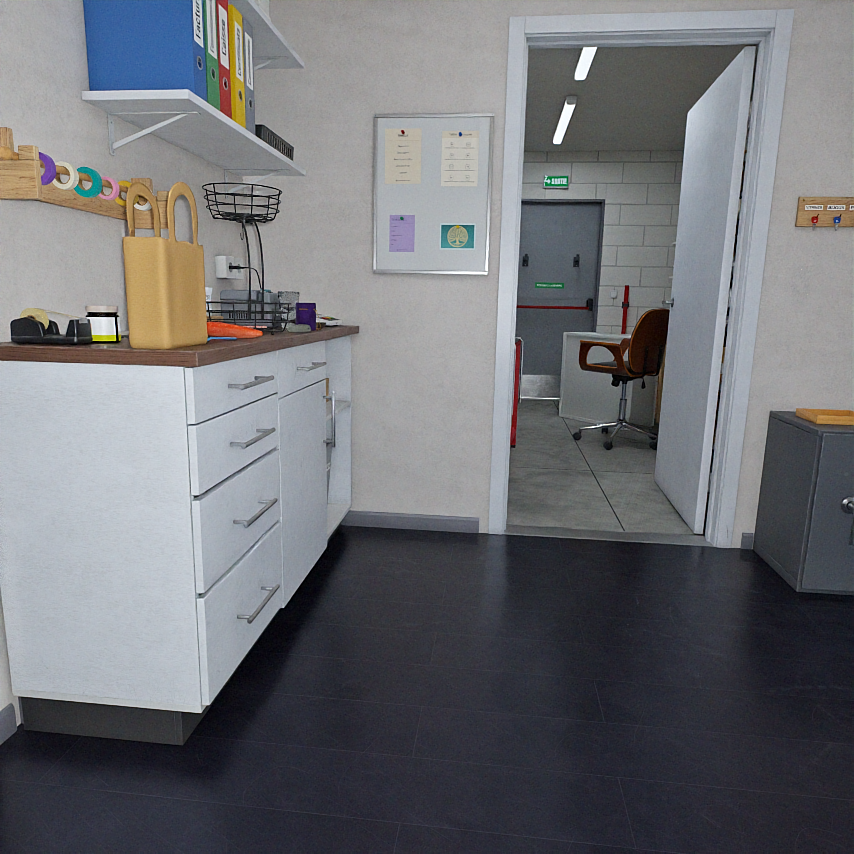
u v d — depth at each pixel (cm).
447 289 265.8
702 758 144.7
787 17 232.7
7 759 139.8
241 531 156.4
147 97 162.0
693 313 304.4
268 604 177.9
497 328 265.3
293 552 198.6
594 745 148.2
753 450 264.0
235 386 144.8
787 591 231.2
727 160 263.5
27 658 145.1
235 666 156.2
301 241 268.8
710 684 173.2
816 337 253.1
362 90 254.9
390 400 277.3
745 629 203.2
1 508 138.6
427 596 221.4
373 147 258.5
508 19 244.2
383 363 274.6
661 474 354.6
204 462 134.8
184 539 135.0
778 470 249.4
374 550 261.2
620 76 422.3
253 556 165.1
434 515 284.5
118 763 139.3
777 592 230.2
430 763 141.3
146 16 161.5
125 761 140.0
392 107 254.9
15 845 118.1
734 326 259.7
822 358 254.3
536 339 676.4
